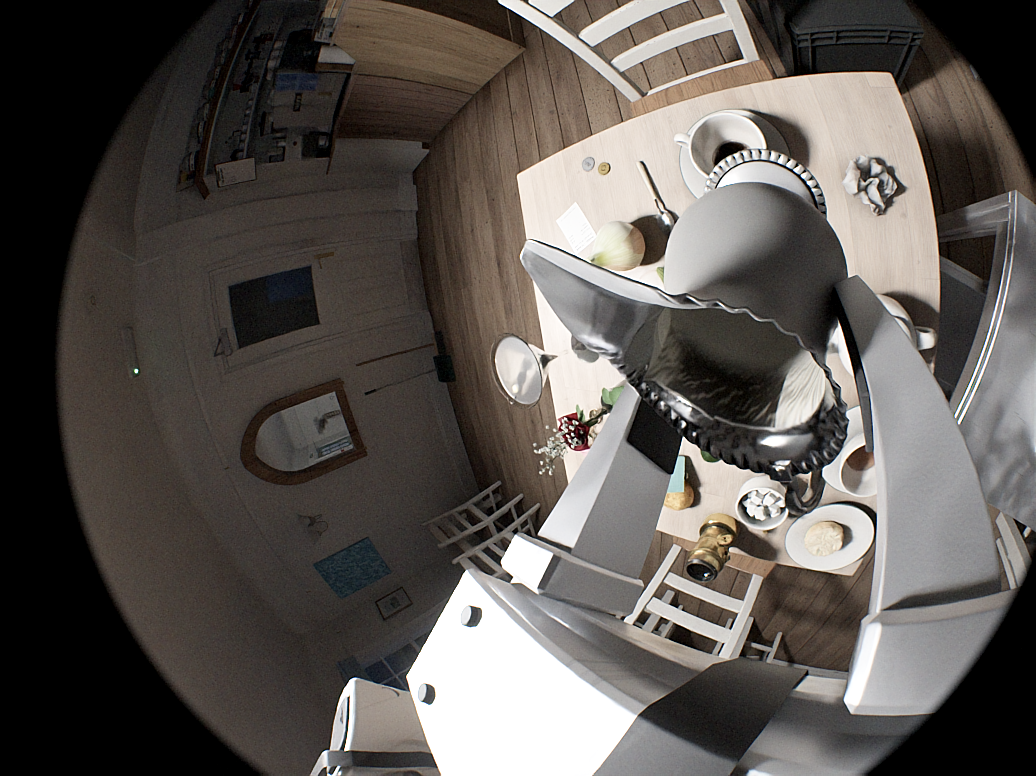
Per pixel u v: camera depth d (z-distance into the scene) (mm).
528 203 546
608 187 425
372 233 2159
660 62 763
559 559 57
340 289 2034
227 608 652
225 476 1230
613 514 70
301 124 1054
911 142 108
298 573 1589
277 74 539
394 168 2123
